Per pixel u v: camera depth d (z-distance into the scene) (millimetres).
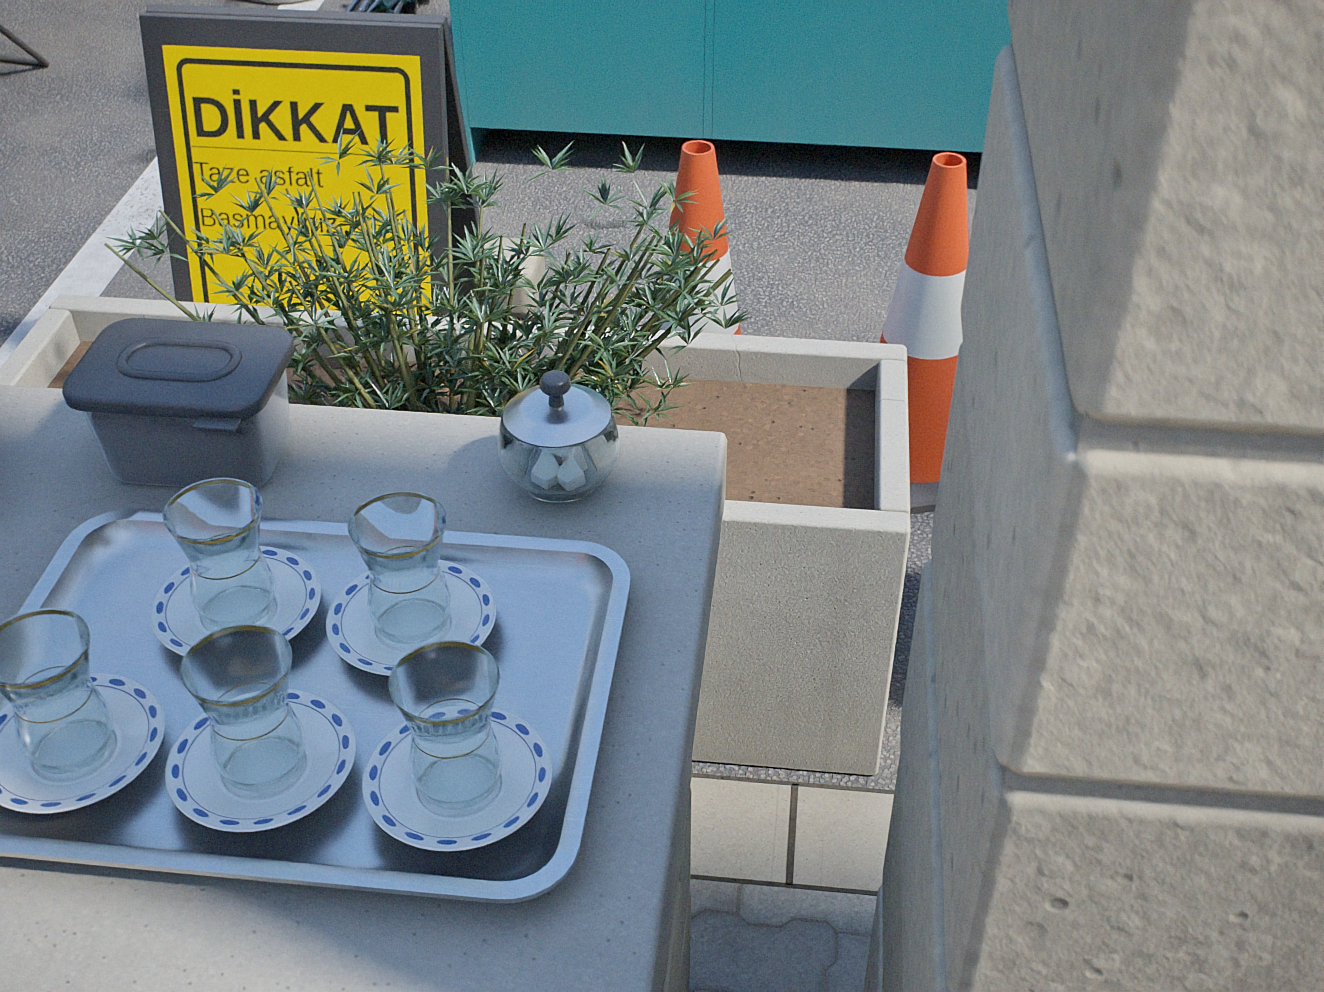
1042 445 445
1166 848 518
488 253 1534
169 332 1126
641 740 933
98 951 817
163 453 1102
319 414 1198
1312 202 361
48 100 3327
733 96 2913
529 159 3102
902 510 1609
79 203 2958
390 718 942
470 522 1095
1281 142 352
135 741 911
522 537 1049
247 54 2038
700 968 1629
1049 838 521
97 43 3571
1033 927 555
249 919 833
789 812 1793
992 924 556
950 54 2811
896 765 1849
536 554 1041
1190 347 391
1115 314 388
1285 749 480
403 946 819
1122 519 428
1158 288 381
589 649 985
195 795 876
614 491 1123
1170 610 448
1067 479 425
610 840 874
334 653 987
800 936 1660
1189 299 382
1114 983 572
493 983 801
